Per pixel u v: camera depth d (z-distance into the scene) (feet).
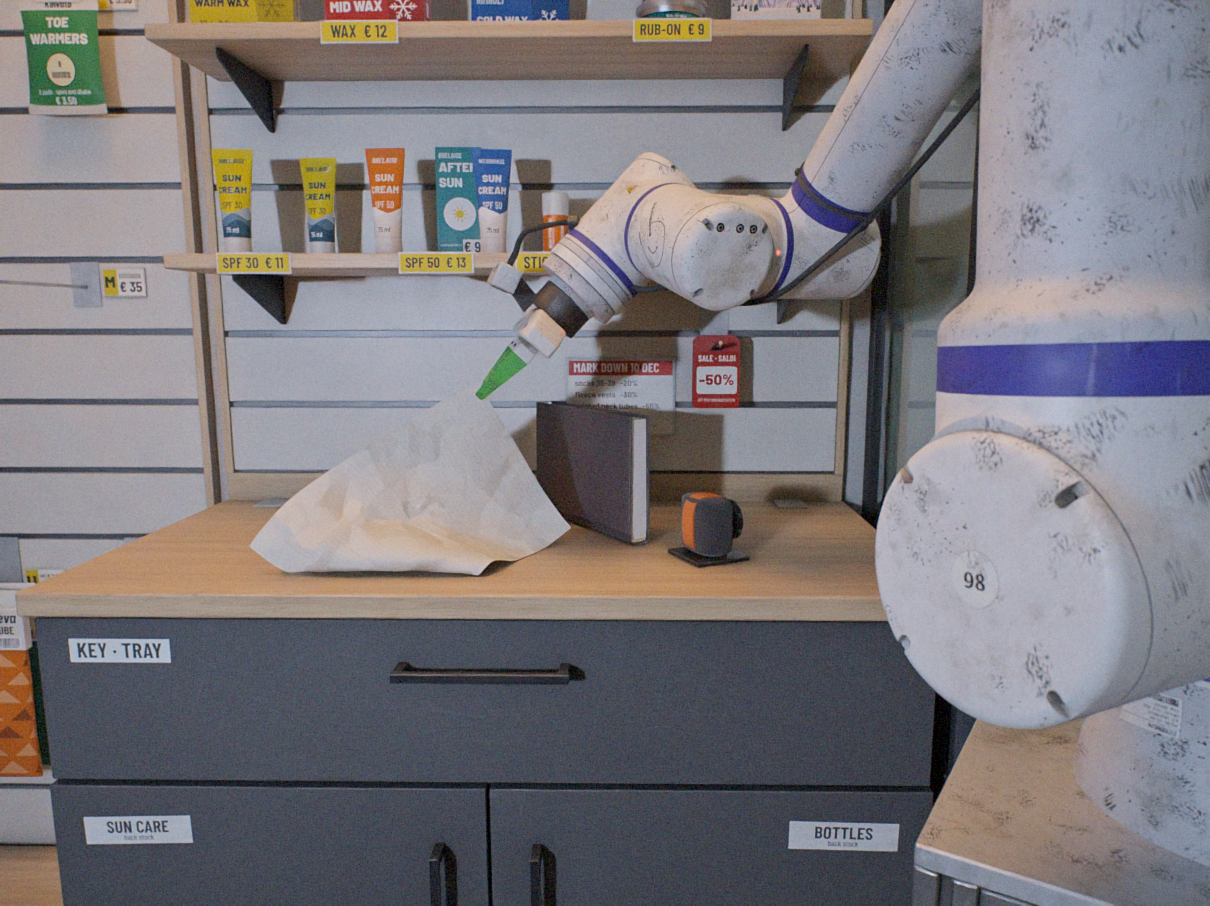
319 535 2.878
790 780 2.818
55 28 3.687
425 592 2.727
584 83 3.819
